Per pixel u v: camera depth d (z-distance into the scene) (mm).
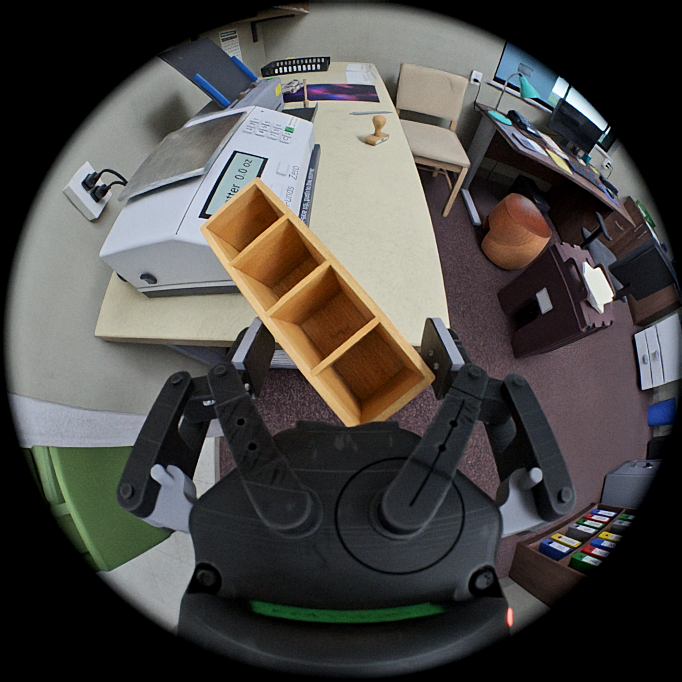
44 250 172
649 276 541
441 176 1626
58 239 201
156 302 332
